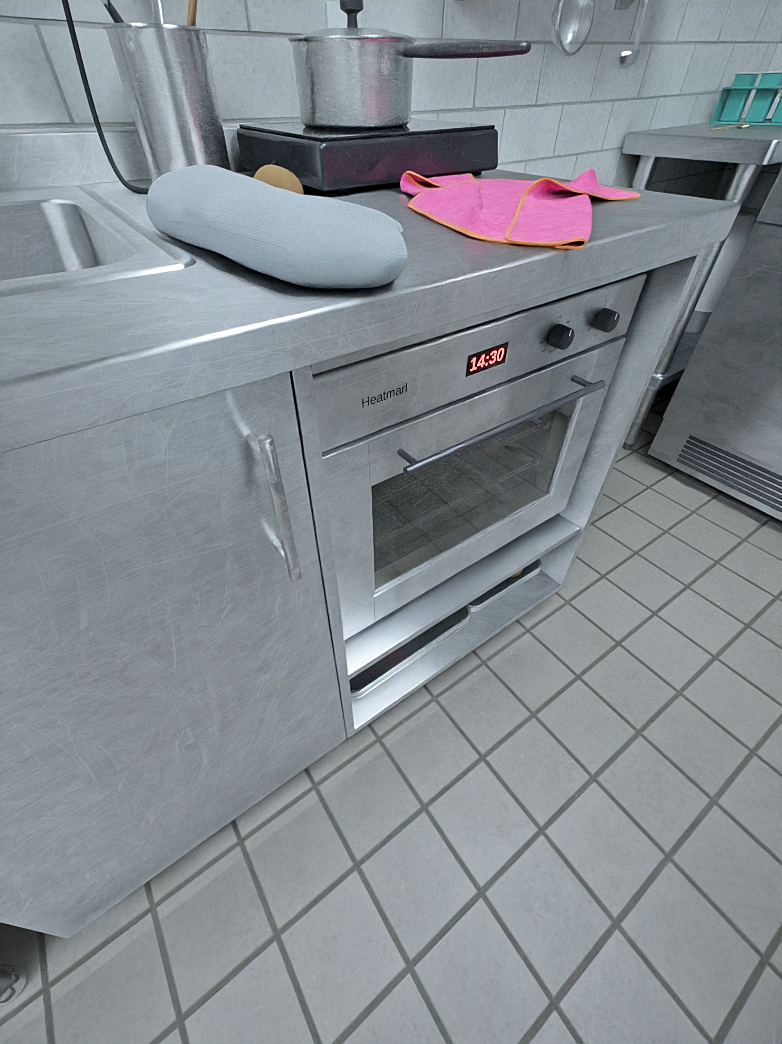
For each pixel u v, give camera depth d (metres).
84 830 0.572
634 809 0.900
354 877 0.825
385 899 0.804
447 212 0.554
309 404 0.412
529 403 0.701
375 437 0.551
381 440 0.560
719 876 0.828
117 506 0.362
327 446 0.520
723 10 1.314
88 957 0.760
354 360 0.413
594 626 1.197
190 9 0.608
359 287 0.366
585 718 1.026
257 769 0.749
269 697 0.648
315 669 0.679
